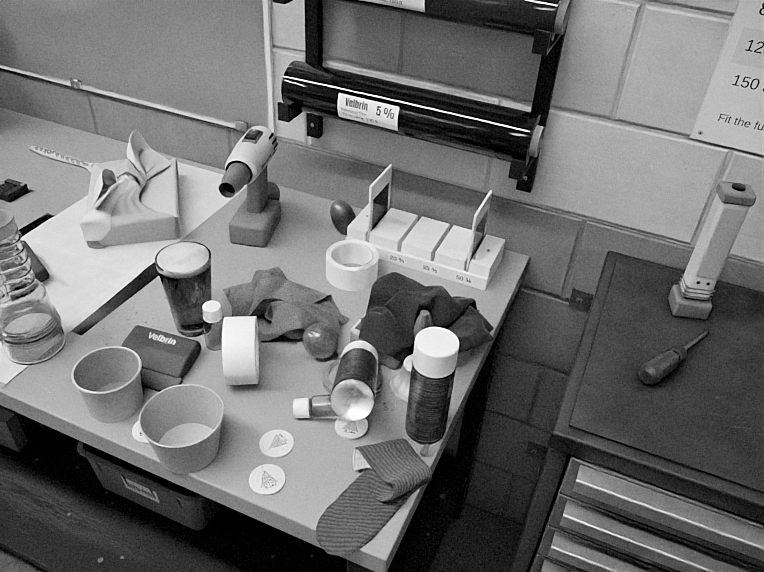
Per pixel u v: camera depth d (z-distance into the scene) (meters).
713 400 1.017
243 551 1.601
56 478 1.725
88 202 1.382
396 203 1.490
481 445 1.823
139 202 1.367
